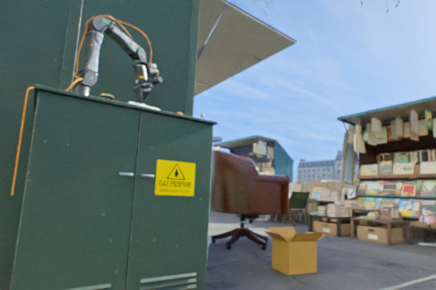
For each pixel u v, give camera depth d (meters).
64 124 1.121
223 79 3.782
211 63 3.380
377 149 5.587
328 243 3.490
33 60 1.455
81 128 1.154
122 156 1.236
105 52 1.663
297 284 1.816
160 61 1.856
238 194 2.845
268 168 7.811
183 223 1.367
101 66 1.643
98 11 1.662
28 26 1.457
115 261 1.178
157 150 1.329
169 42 1.907
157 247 1.284
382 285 1.876
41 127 1.076
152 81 1.589
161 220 1.307
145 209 1.270
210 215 6.965
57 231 1.073
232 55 3.150
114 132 1.227
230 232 3.156
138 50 1.503
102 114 1.206
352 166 5.407
